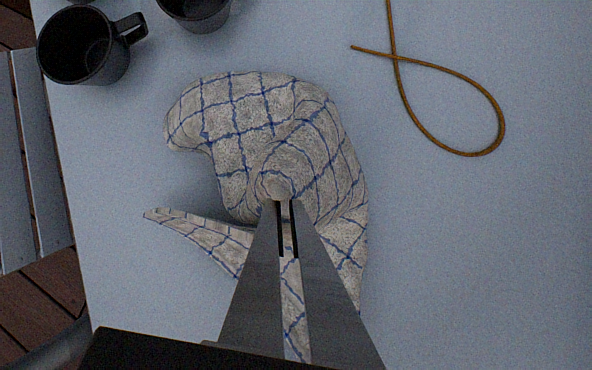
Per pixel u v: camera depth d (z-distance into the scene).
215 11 0.343
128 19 0.377
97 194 0.386
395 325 0.299
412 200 0.329
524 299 0.290
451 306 0.297
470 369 0.281
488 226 0.311
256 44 0.413
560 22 0.359
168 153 0.387
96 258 0.363
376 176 0.342
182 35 0.436
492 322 0.288
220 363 0.083
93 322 0.343
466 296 0.297
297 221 0.163
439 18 0.384
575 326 0.278
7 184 0.625
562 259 0.294
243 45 0.416
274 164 0.199
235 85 0.326
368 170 0.345
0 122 0.673
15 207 0.612
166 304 0.337
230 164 0.293
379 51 0.383
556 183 0.313
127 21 0.377
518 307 0.289
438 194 0.327
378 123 0.358
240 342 0.106
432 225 0.319
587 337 0.275
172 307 0.335
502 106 0.342
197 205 0.363
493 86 0.350
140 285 0.347
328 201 0.219
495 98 0.346
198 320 0.327
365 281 0.314
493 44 0.364
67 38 0.412
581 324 0.278
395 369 0.290
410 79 0.367
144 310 0.339
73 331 0.357
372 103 0.366
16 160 0.652
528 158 0.323
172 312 0.334
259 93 0.309
